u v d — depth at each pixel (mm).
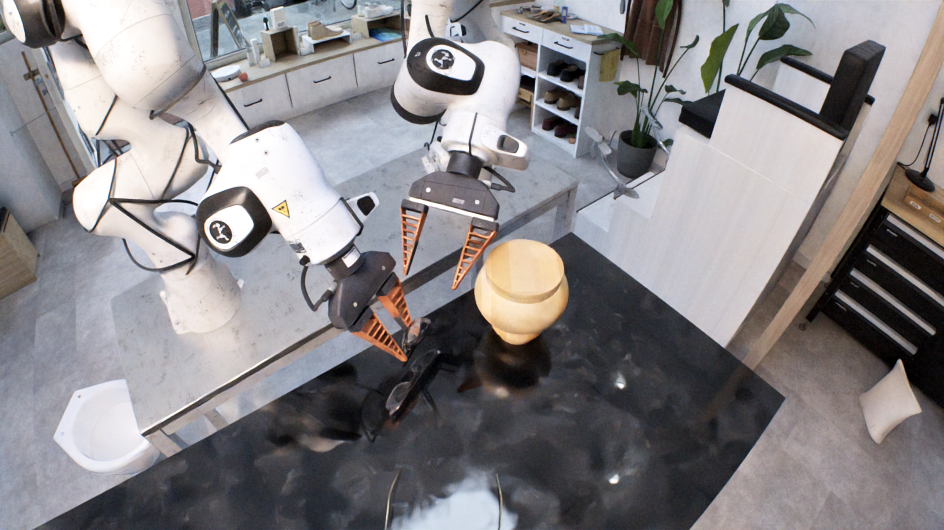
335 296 546
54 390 1606
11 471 1279
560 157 3031
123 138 565
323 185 515
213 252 993
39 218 2460
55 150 2655
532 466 581
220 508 512
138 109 564
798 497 1352
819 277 1342
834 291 1720
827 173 1169
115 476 1369
